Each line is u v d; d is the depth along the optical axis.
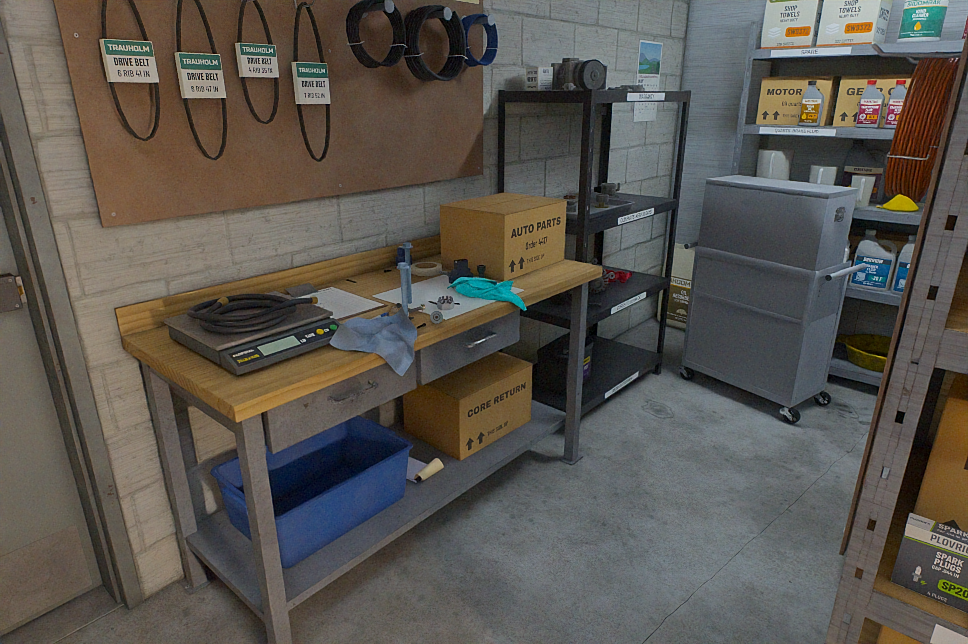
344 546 1.848
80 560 1.888
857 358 3.273
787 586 1.963
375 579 1.992
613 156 3.439
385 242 2.324
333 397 1.540
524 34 2.649
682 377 3.397
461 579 1.991
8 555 1.734
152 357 1.549
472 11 2.359
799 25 3.009
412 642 1.762
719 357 3.179
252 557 1.804
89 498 1.756
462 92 2.416
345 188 2.101
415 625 1.819
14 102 1.388
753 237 2.893
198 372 1.455
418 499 2.063
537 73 2.576
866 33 2.835
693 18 3.711
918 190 0.890
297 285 2.053
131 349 1.642
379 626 1.815
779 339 2.891
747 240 2.920
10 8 1.354
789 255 2.770
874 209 3.016
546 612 1.864
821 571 2.025
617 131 3.412
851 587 0.805
